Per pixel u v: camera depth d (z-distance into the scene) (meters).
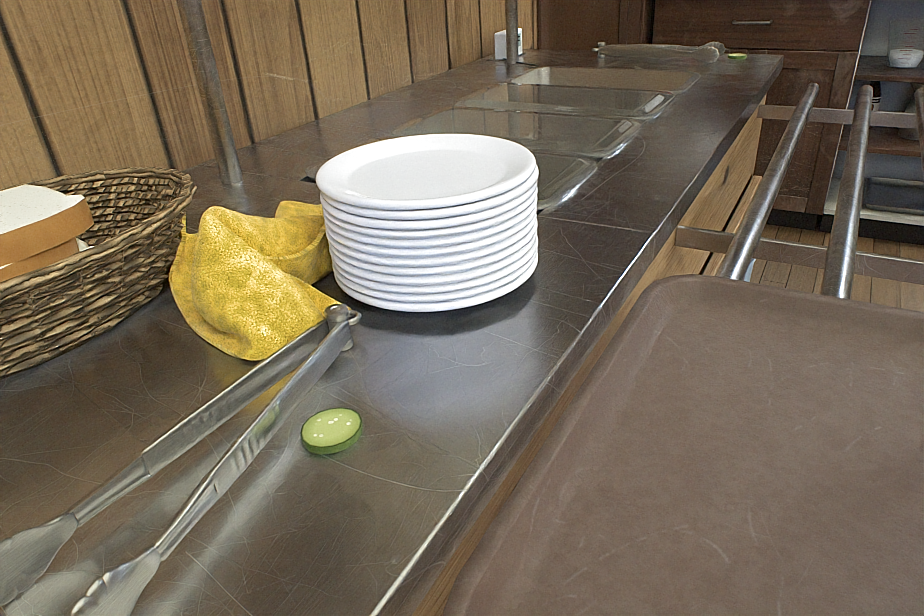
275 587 0.281
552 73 1.272
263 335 0.428
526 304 0.480
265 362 0.391
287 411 0.370
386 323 0.468
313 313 0.437
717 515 0.356
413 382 0.404
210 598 0.278
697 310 0.543
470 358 0.423
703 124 0.866
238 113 0.904
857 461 0.384
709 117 0.894
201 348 0.454
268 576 0.286
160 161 0.814
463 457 0.344
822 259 0.690
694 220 0.855
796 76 2.272
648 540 0.344
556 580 0.327
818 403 0.431
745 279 1.610
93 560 0.299
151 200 0.586
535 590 0.322
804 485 0.370
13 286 0.394
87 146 0.731
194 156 0.856
